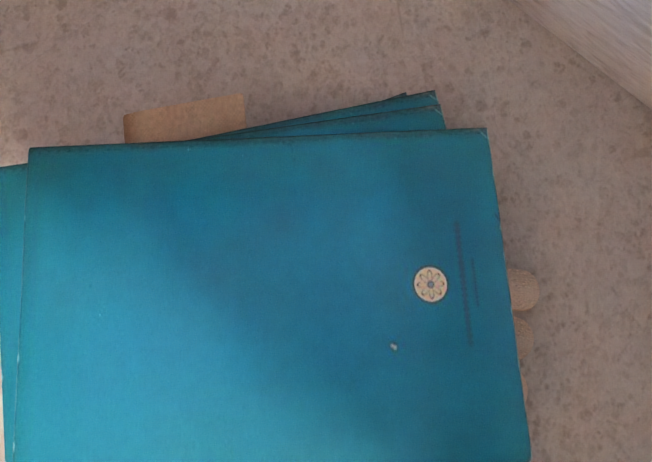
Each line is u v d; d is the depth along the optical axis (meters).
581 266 0.424
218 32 0.455
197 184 0.393
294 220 0.390
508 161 0.436
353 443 0.359
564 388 0.413
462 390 0.368
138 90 0.450
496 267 0.386
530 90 0.443
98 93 0.450
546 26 0.446
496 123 0.440
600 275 0.423
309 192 0.394
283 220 0.389
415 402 0.365
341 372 0.368
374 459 0.357
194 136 0.435
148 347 0.368
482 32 0.450
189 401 0.362
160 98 0.448
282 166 0.398
